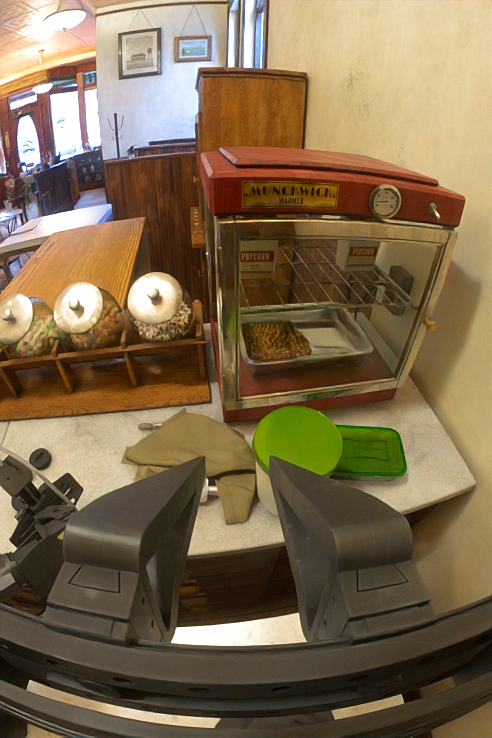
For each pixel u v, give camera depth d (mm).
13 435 625
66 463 589
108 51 2902
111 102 3468
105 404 700
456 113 474
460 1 282
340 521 70
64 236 1653
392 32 534
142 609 58
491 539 527
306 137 1314
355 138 909
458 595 602
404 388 781
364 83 757
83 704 325
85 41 3925
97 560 60
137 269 1995
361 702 51
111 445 632
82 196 6801
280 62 1421
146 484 94
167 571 90
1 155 6544
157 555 95
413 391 773
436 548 721
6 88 4826
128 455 595
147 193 2073
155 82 3420
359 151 907
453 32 359
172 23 2815
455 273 620
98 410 686
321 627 68
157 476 103
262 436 469
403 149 692
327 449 453
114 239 1546
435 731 488
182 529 105
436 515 734
